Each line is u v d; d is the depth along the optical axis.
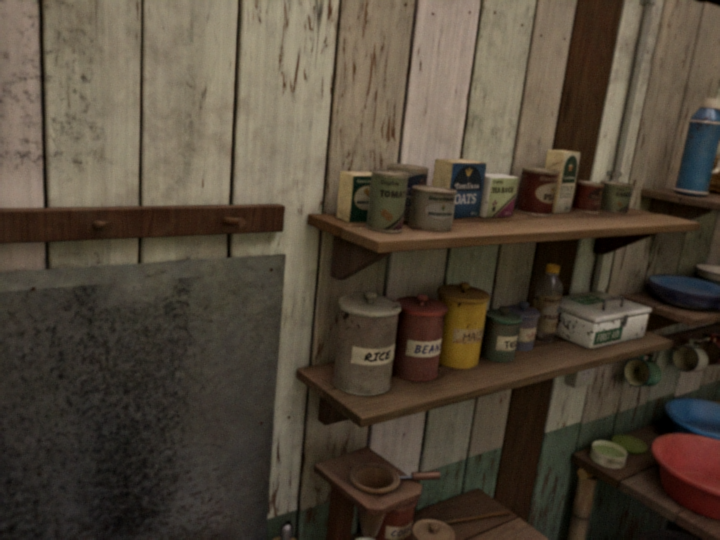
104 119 1.036
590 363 1.587
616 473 2.003
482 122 1.506
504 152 1.573
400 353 1.369
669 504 1.865
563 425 2.039
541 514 2.102
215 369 1.265
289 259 1.302
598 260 1.888
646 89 1.844
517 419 1.891
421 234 1.203
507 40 1.484
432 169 1.456
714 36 1.958
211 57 1.108
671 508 1.847
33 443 1.100
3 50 0.934
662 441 2.003
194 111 1.115
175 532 1.310
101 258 1.090
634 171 1.903
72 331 1.089
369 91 1.307
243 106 1.163
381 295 1.345
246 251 1.242
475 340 1.450
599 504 2.307
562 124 1.668
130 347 1.154
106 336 1.124
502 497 1.951
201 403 1.266
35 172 0.999
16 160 0.980
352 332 1.255
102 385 1.143
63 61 0.981
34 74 0.964
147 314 1.156
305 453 1.461
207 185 1.163
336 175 1.314
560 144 1.684
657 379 2.075
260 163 1.211
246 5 1.119
